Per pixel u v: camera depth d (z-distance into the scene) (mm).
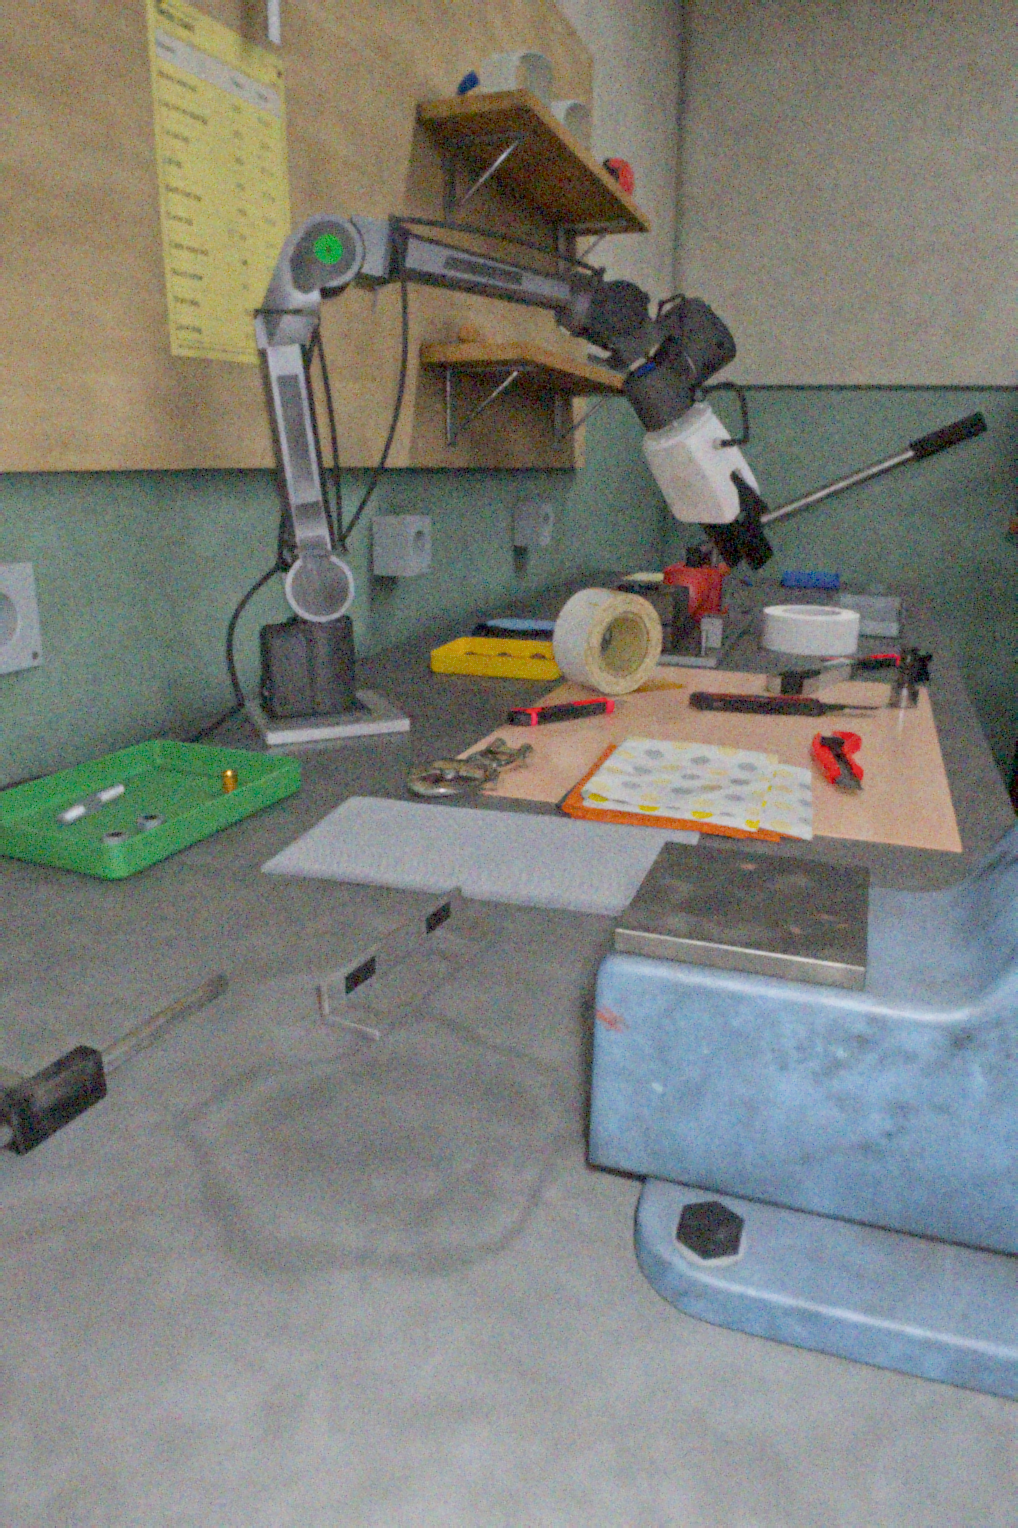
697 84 2671
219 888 582
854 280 2678
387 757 846
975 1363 256
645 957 301
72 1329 278
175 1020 422
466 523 1573
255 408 973
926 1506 229
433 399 1356
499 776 751
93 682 836
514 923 542
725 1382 265
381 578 1319
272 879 596
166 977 480
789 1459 242
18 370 695
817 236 2679
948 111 2485
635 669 1080
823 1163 294
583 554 2233
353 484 1220
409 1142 364
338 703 930
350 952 508
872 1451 243
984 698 2862
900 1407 256
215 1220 323
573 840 654
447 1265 306
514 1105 386
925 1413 254
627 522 2601
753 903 319
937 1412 254
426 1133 369
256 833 670
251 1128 370
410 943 494
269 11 874
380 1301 292
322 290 838
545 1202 334
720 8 2596
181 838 631
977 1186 279
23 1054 414
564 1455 244
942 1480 235
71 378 743
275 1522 226
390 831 667
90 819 682
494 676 1166
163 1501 229
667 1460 242
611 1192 339
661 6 2400
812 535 2905
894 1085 279
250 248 932
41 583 769
